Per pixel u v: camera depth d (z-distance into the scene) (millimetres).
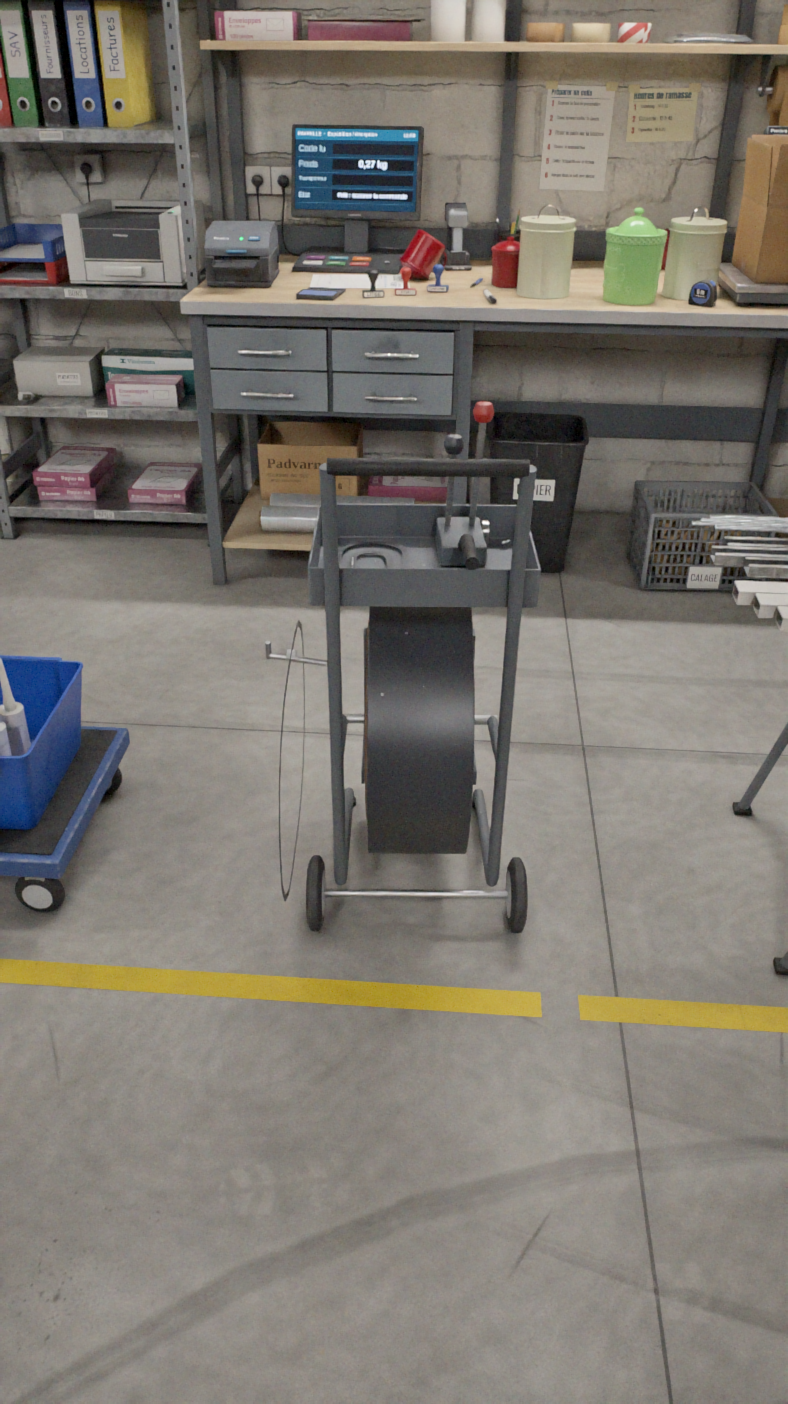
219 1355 1441
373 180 3358
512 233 3446
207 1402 1391
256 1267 1546
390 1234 1590
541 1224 1605
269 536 3448
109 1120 1755
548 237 2930
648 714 2827
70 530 3863
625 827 2420
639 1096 1802
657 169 3418
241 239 3072
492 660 3069
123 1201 1633
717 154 3382
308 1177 1670
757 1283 1529
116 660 3056
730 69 3258
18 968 2041
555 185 3464
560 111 3352
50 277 3355
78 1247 1570
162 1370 1424
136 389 3509
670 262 2999
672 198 3459
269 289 3108
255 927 2140
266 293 3058
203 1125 1749
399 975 2033
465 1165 1689
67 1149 1709
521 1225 1604
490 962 2063
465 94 3349
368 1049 1883
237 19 3085
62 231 3600
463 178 3476
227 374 3096
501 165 3403
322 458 3628
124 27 3041
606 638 3186
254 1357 1440
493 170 3457
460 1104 1786
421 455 3980
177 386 3522
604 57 3268
